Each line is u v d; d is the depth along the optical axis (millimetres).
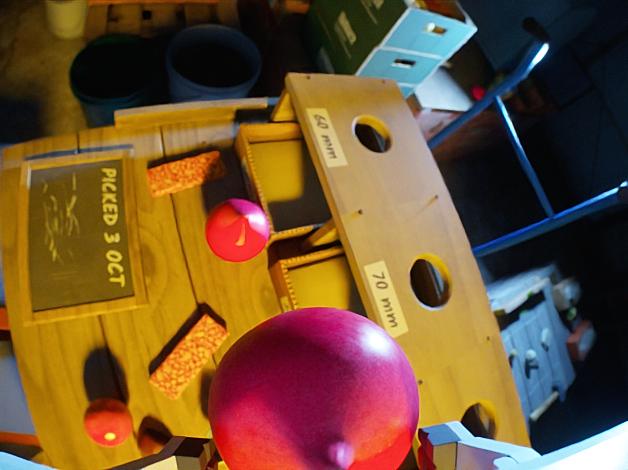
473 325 437
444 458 91
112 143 451
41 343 330
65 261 370
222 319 447
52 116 1109
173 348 407
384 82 520
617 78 2141
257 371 101
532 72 1587
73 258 376
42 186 379
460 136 1666
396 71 1013
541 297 1339
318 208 549
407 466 465
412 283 581
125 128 462
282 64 1196
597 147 2470
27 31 1128
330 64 1068
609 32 2044
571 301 1343
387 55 918
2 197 352
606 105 2272
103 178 425
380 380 101
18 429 594
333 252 500
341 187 414
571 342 1302
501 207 2143
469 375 408
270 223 459
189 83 1048
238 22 1339
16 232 351
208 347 414
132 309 399
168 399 382
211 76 1164
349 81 487
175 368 387
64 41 1211
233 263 480
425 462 100
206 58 1171
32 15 1156
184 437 101
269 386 97
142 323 399
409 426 103
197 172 484
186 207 475
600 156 2480
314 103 441
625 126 2202
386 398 99
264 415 93
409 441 104
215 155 505
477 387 407
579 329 1370
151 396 374
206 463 93
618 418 2192
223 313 451
